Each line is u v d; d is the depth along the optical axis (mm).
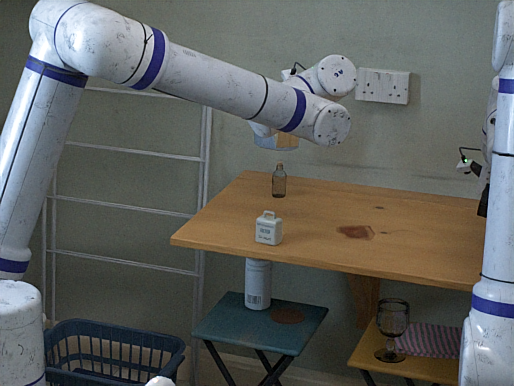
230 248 2909
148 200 3642
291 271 3525
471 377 2163
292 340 3073
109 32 2199
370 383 2990
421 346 3015
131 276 3760
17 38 3637
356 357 2982
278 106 2442
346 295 3479
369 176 3327
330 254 2855
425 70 3164
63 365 3899
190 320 3726
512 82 2102
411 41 3153
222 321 3182
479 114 3145
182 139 3525
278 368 3061
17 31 3629
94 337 3661
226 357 3709
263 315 3216
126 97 3553
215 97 2372
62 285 3880
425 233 2983
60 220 3798
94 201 3654
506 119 2117
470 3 3059
